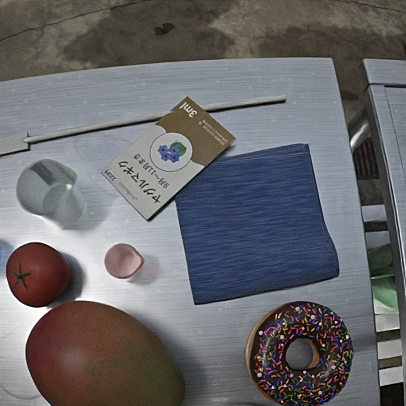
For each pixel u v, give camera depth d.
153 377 0.346
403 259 0.455
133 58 1.418
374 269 0.815
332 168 0.479
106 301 0.442
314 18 1.469
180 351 0.431
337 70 1.415
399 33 1.465
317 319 0.390
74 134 0.486
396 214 0.468
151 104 0.496
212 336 0.435
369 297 0.444
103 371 0.333
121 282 0.447
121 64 1.412
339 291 0.446
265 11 1.473
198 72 0.506
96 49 1.427
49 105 0.495
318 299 0.444
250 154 0.478
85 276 0.448
